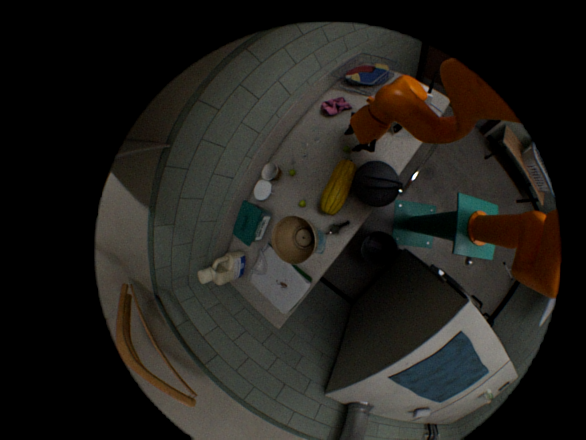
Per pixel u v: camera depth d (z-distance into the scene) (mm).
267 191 534
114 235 113
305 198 549
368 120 280
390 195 446
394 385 388
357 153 466
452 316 307
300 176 538
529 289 591
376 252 1383
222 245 654
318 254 575
